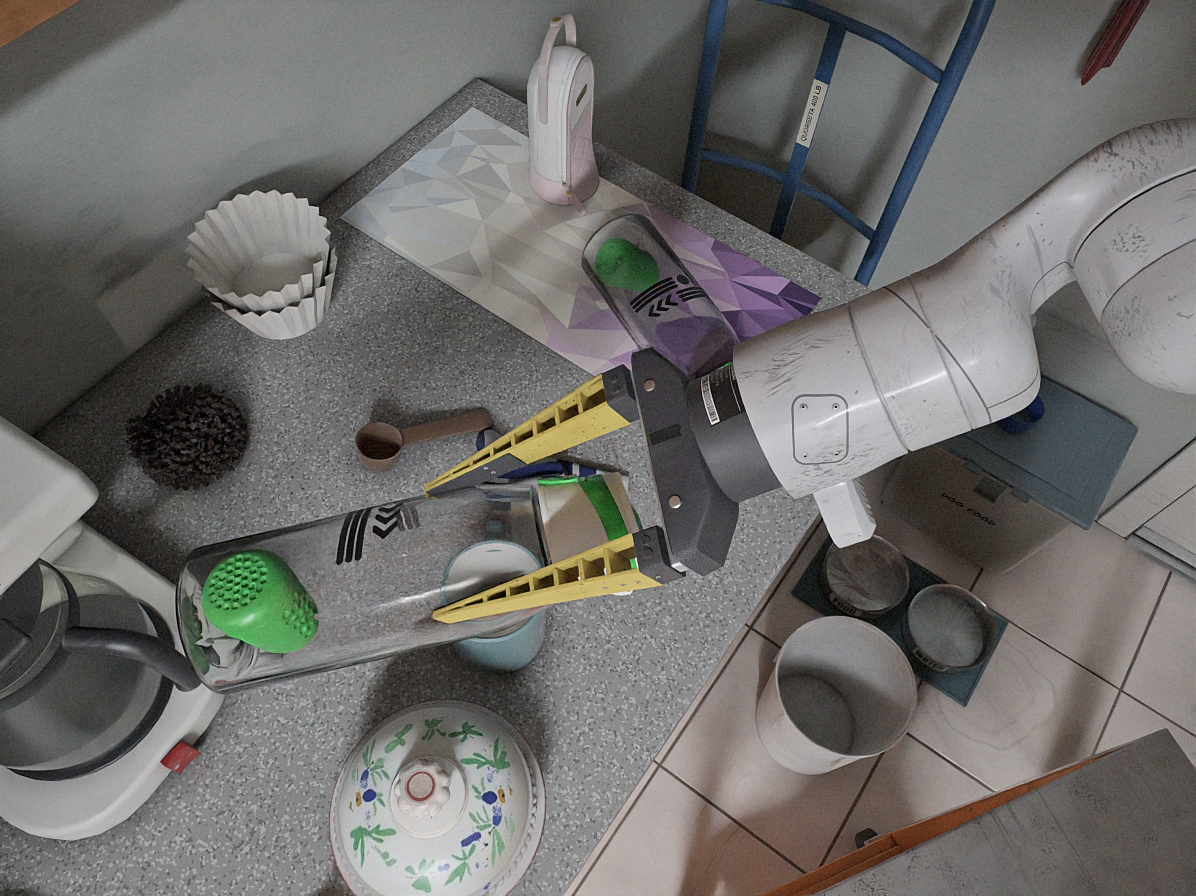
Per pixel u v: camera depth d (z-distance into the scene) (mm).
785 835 1517
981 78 1328
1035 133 1339
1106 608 1739
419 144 1014
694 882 1476
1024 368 339
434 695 711
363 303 900
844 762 1407
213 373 853
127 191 761
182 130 774
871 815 1537
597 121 1401
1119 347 333
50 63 650
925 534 1804
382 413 838
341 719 699
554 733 700
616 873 1479
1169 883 710
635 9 1311
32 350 768
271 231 831
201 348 867
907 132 1468
